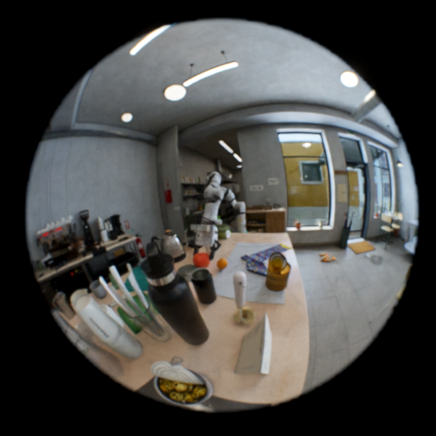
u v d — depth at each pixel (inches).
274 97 46.10
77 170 26.20
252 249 24.91
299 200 166.60
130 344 2.89
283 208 82.08
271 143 80.04
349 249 54.21
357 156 59.13
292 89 32.47
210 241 20.13
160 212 100.02
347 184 56.82
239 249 25.80
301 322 6.17
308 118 51.56
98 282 9.05
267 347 3.31
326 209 146.19
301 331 5.12
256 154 87.76
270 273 12.24
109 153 47.51
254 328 5.32
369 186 41.77
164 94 37.31
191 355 4.48
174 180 87.33
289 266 12.69
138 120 52.61
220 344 5.93
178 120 71.55
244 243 28.67
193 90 40.60
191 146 132.92
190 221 101.10
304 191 159.67
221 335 7.02
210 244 19.99
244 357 3.47
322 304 27.82
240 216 44.21
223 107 63.01
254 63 18.67
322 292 34.46
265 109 58.11
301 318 6.65
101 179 46.02
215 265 20.51
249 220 95.26
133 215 73.53
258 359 2.22
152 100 38.62
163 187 94.34
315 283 42.65
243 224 45.03
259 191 94.20
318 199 150.78
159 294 4.55
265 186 91.20
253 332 5.05
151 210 90.40
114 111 29.41
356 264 35.91
